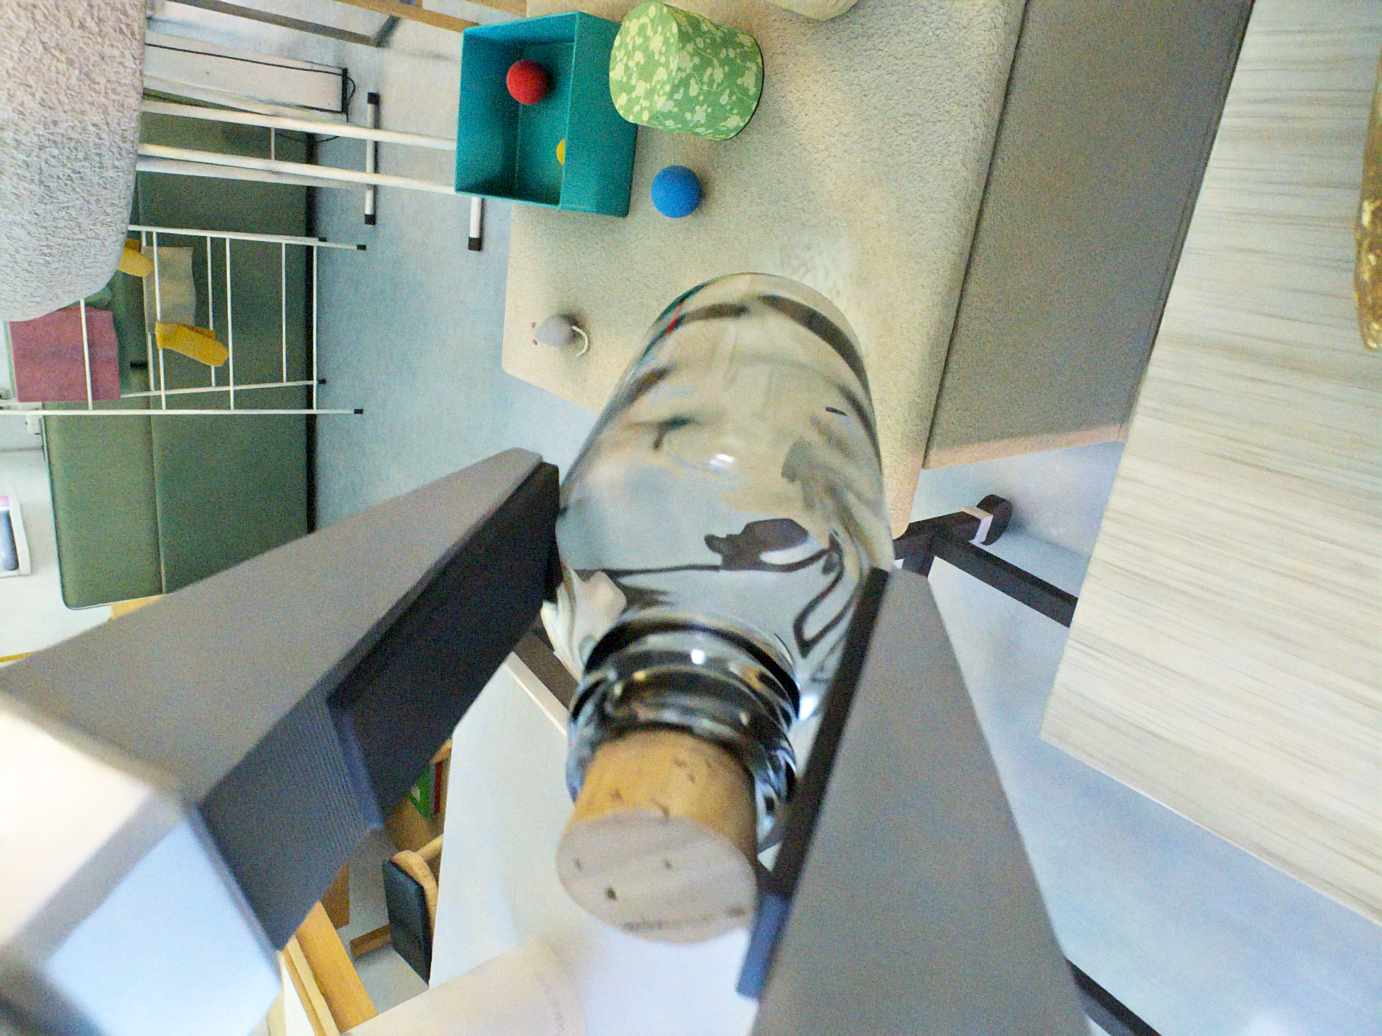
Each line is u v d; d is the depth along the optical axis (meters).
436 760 2.298
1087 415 0.705
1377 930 0.910
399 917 1.934
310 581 0.066
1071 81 0.532
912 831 0.054
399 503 0.075
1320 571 0.240
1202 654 0.267
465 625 0.073
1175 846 1.065
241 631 0.061
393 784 0.069
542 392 2.103
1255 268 0.245
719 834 0.057
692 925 0.062
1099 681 0.292
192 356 2.735
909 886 0.051
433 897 1.840
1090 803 1.144
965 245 0.513
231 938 0.055
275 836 0.059
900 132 0.522
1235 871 1.014
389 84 2.611
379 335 2.870
